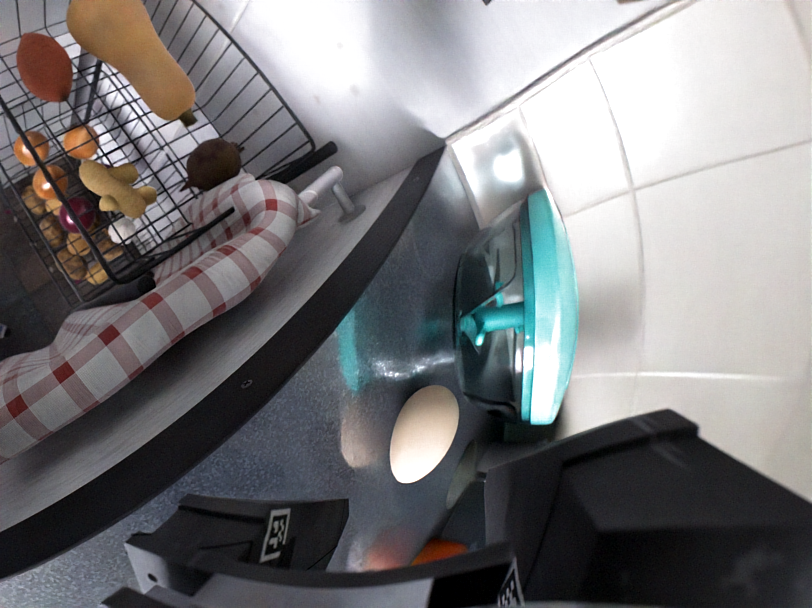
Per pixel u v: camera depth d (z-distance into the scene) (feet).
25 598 0.286
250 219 0.883
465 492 0.418
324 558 0.222
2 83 1.911
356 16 0.726
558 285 0.166
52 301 3.305
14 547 0.353
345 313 0.442
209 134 1.741
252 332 0.670
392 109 0.801
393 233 0.530
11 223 3.401
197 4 1.147
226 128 1.600
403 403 0.435
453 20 0.420
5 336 2.974
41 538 0.354
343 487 0.384
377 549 0.361
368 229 0.658
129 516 0.337
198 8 1.279
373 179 1.008
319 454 0.391
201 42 1.398
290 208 0.768
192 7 1.303
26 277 3.312
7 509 0.508
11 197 3.120
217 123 1.637
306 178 1.314
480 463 0.452
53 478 0.556
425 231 0.533
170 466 0.382
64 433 0.776
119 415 0.696
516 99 0.325
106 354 0.618
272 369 0.452
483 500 0.311
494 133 0.461
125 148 2.702
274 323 0.633
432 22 0.496
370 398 0.424
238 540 0.164
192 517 0.211
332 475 0.386
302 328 0.500
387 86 0.774
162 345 0.651
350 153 1.050
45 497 0.495
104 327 0.656
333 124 1.055
